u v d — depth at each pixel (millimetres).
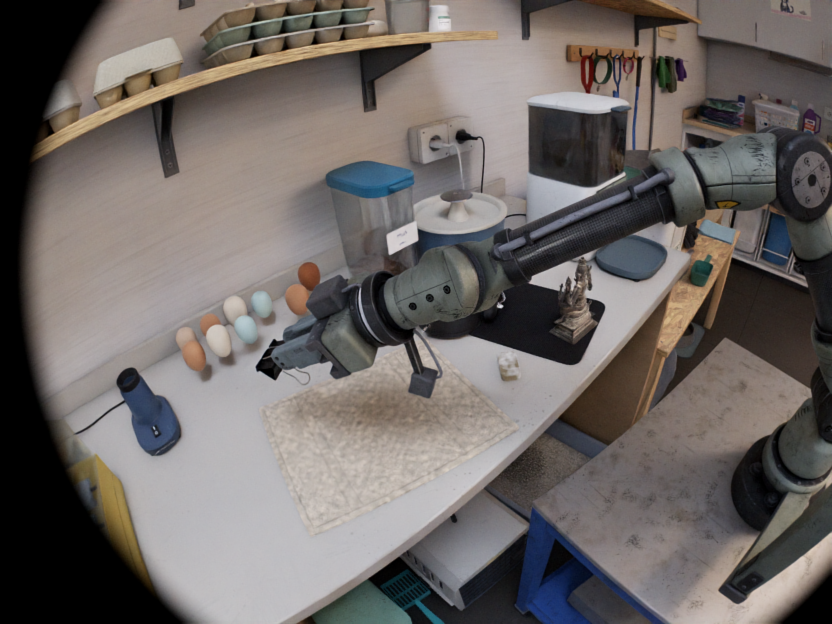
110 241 514
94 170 452
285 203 788
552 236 319
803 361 1684
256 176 719
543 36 1184
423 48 690
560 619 733
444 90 991
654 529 455
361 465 481
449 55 960
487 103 1115
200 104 579
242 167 690
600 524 477
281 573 333
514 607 929
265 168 728
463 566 836
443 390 600
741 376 685
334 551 372
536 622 876
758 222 2337
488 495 1043
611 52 1465
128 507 346
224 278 729
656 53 1837
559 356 652
